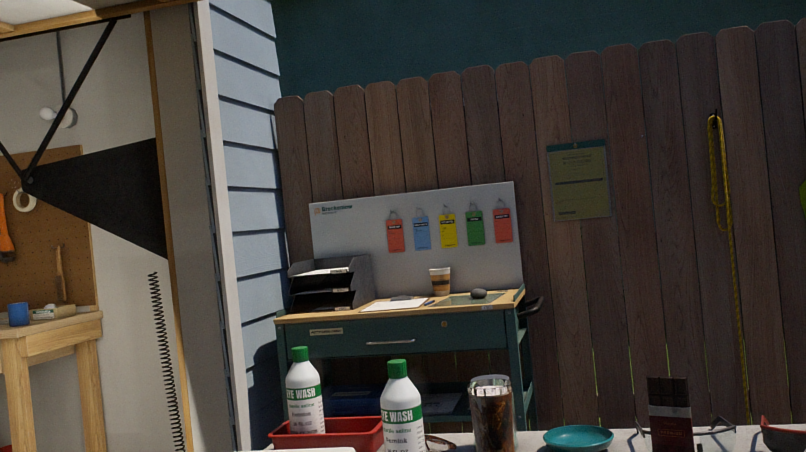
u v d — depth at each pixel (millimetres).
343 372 3263
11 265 3619
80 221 3516
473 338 2604
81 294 3526
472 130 3094
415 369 3183
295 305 2940
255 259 3019
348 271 2856
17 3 2569
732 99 2845
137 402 3498
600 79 2963
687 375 2914
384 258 3155
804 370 2810
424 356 3171
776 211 2818
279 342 2784
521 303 3017
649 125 2922
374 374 3229
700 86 2872
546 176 3025
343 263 3150
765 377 2844
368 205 3166
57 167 2884
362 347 2705
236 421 2713
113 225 2830
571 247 3008
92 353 3486
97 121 3508
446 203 3083
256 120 3165
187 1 2648
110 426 3538
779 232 2818
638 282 2949
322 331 2741
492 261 3043
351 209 3185
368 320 2696
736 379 2870
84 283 3521
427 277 3112
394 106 3173
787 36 2792
